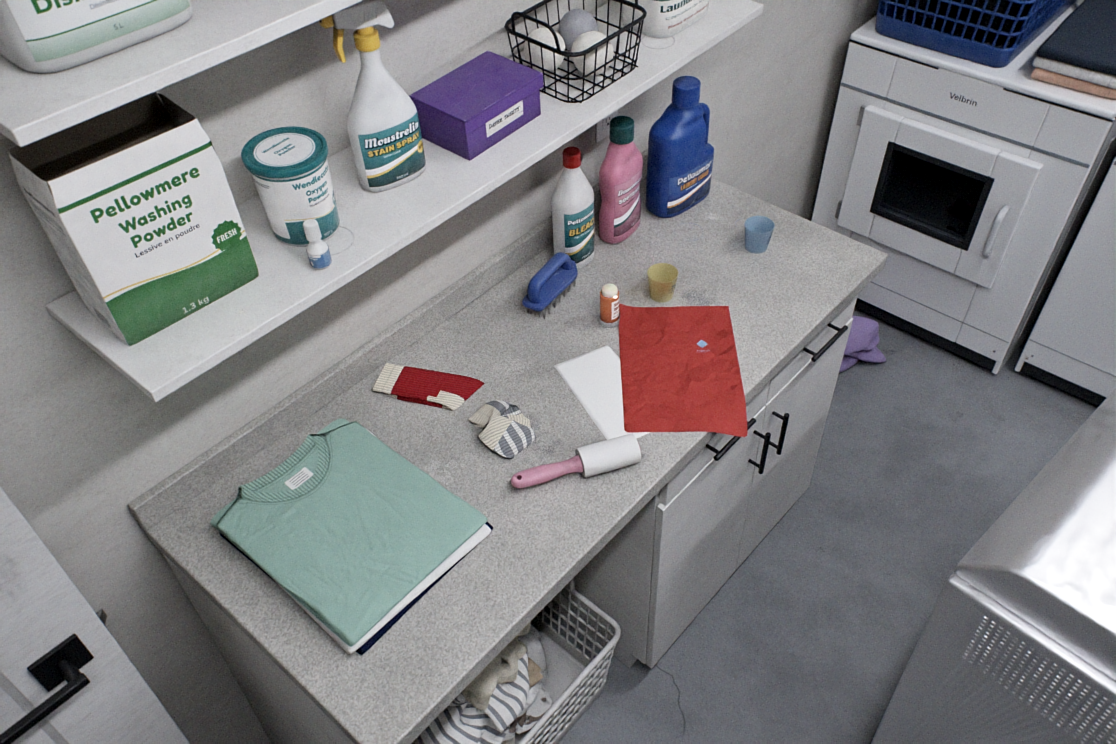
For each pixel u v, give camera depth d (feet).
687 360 5.853
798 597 8.009
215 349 3.894
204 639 5.949
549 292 6.158
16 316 4.044
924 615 7.882
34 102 3.020
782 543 8.382
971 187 10.631
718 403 5.595
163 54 3.231
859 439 9.192
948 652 5.133
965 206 10.181
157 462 4.979
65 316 4.049
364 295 5.556
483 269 6.216
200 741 6.428
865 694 7.423
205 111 4.244
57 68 3.126
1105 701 4.495
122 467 4.826
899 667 7.573
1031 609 4.582
